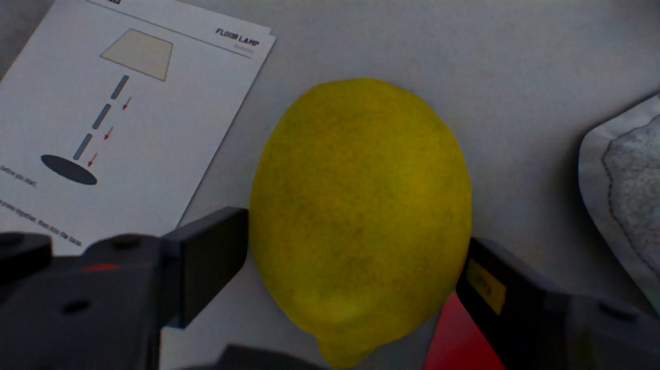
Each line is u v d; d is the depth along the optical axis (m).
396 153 0.067
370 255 0.063
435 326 0.122
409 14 0.156
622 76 0.139
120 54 0.165
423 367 0.118
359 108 0.073
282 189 0.072
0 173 0.154
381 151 0.067
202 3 0.170
